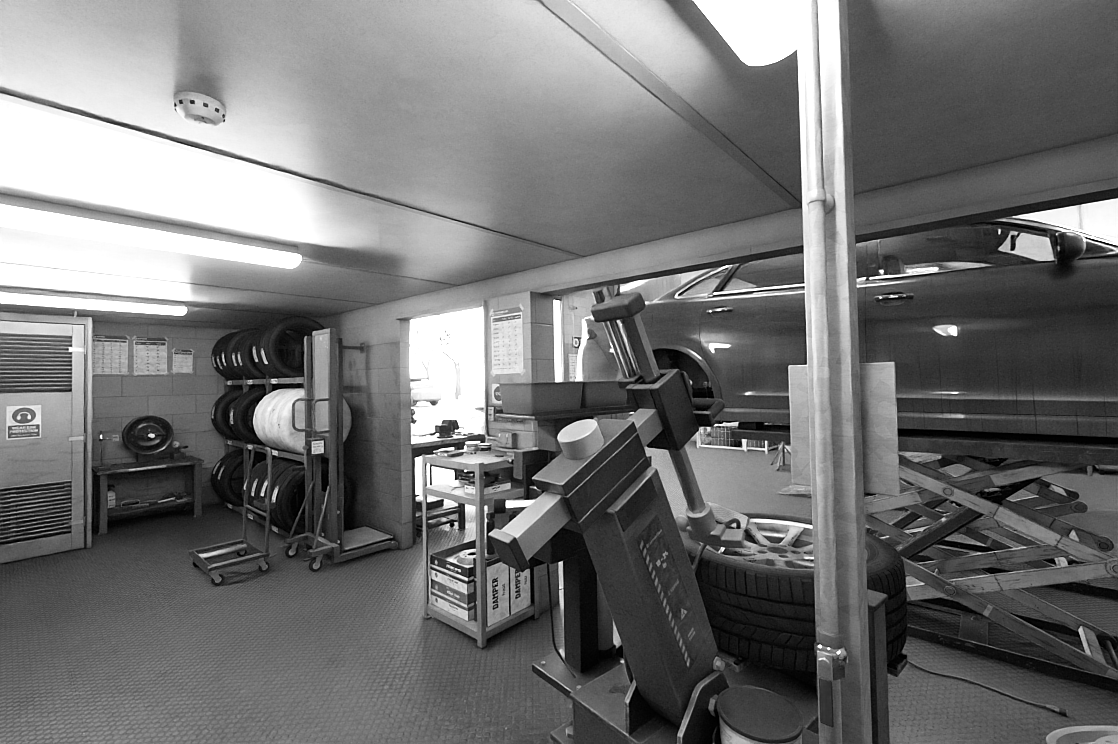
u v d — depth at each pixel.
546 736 1.987
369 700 2.234
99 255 2.677
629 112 1.340
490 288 3.476
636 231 2.428
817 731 1.279
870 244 3.031
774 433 3.165
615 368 4.025
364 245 2.582
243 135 1.424
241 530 4.899
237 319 5.357
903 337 2.724
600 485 1.005
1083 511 3.200
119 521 5.317
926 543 2.786
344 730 2.043
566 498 0.949
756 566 1.343
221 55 1.078
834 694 0.684
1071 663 2.412
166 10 0.946
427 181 1.775
